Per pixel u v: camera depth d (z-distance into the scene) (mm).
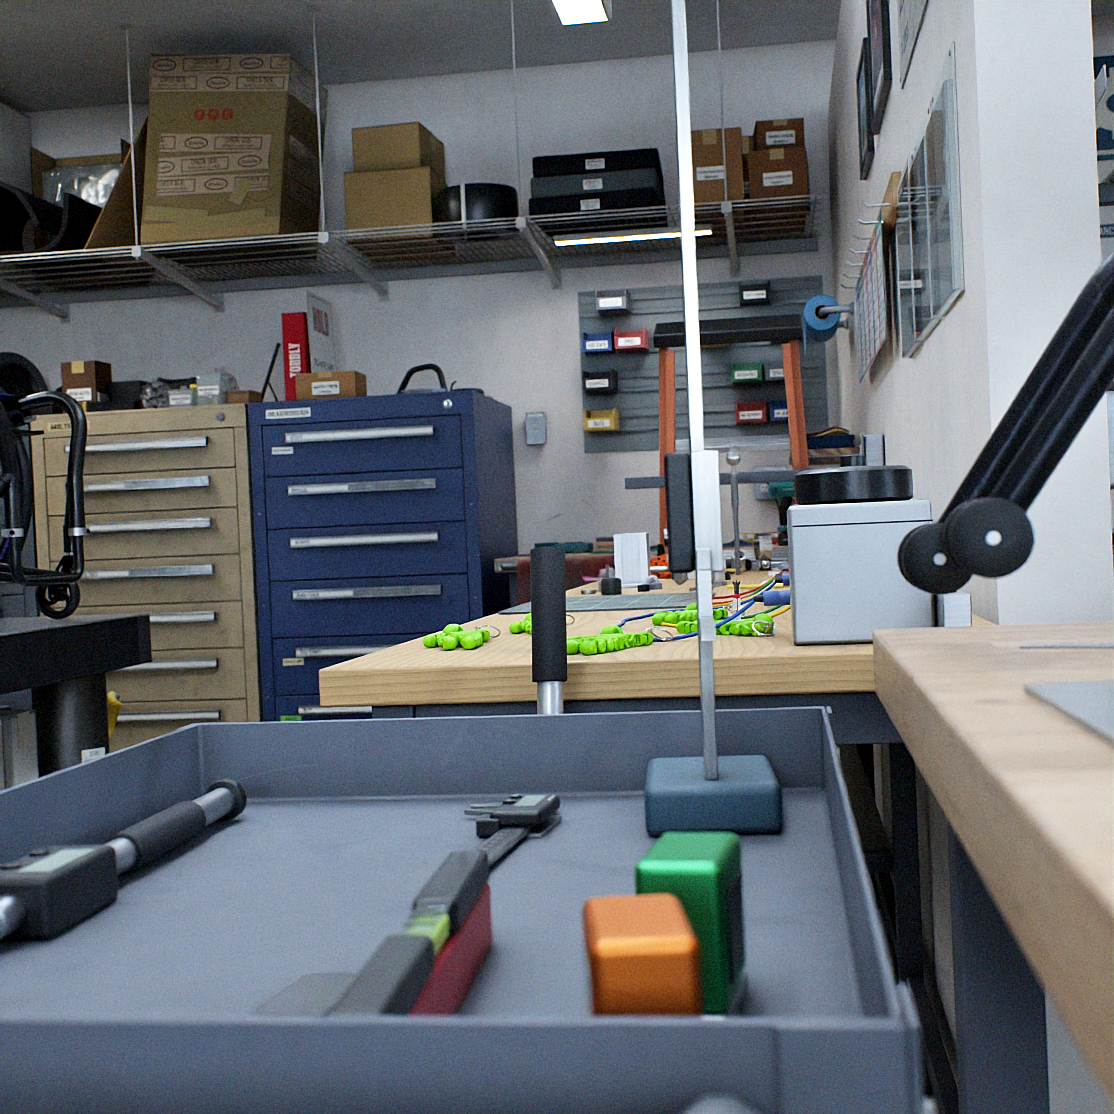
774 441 3959
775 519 5481
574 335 5574
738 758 984
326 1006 579
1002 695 623
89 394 5291
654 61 5512
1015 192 1628
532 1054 391
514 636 1721
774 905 721
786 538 4962
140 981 641
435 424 4903
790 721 1024
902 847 2572
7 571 3104
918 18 2158
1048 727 525
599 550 5473
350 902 765
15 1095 412
